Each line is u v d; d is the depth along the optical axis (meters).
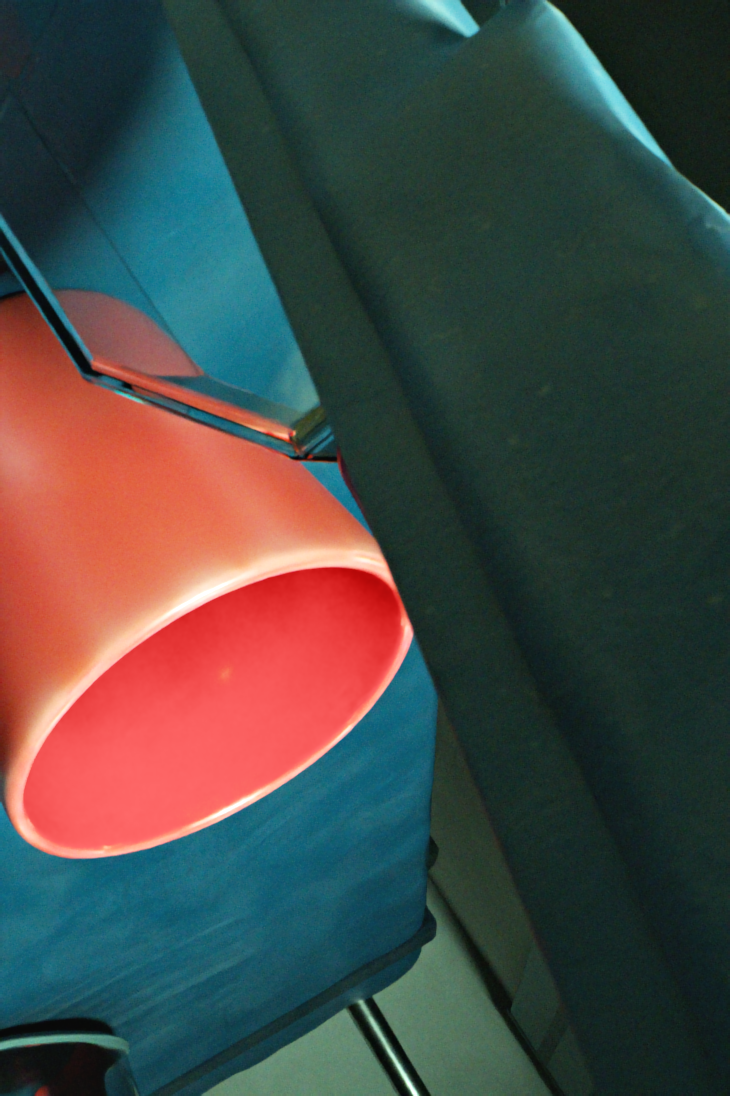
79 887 0.612
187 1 0.070
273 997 0.959
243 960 0.844
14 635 0.286
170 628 0.376
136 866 0.627
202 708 0.375
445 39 0.054
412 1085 1.186
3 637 0.288
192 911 0.719
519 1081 1.754
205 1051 0.983
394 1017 1.765
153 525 0.280
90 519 0.282
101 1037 0.747
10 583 0.287
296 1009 1.020
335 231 0.052
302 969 0.938
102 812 0.355
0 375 0.297
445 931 1.794
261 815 0.658
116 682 0.371
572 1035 1.466
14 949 0.632
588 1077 1.507
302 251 0.054
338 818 0.720
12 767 0.294
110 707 0.368
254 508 0.286
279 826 0.683
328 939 0.911
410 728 0.669
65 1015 0.749
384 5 0.057
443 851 1.648
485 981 1.781
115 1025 0.814
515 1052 1.762
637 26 0.532
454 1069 1.754
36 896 0.595
